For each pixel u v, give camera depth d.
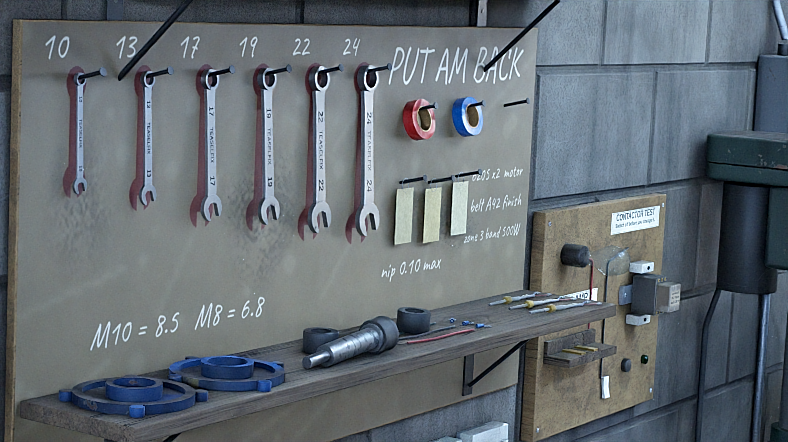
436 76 2.802
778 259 3.596
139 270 2.279
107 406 2.083
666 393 3.682
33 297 2.129
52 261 2.149
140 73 2.240
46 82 2.108
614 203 3.327
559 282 3.184
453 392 2.951
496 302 2.903
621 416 3.522
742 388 4.014
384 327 2.470
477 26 2.906
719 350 3.885
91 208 2.194
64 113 2.138
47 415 2.102
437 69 2.803
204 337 2.402
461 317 2.805
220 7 2.380
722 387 3.935
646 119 3.466
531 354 3.155
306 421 2.617
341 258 2.644
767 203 3.640
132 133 2.240
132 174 2.249
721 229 3.699
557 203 3.217
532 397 3.160
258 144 2.452
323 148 2.550
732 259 3.668
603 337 3.341
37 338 2.142
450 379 2.938
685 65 3.596
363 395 2.732
